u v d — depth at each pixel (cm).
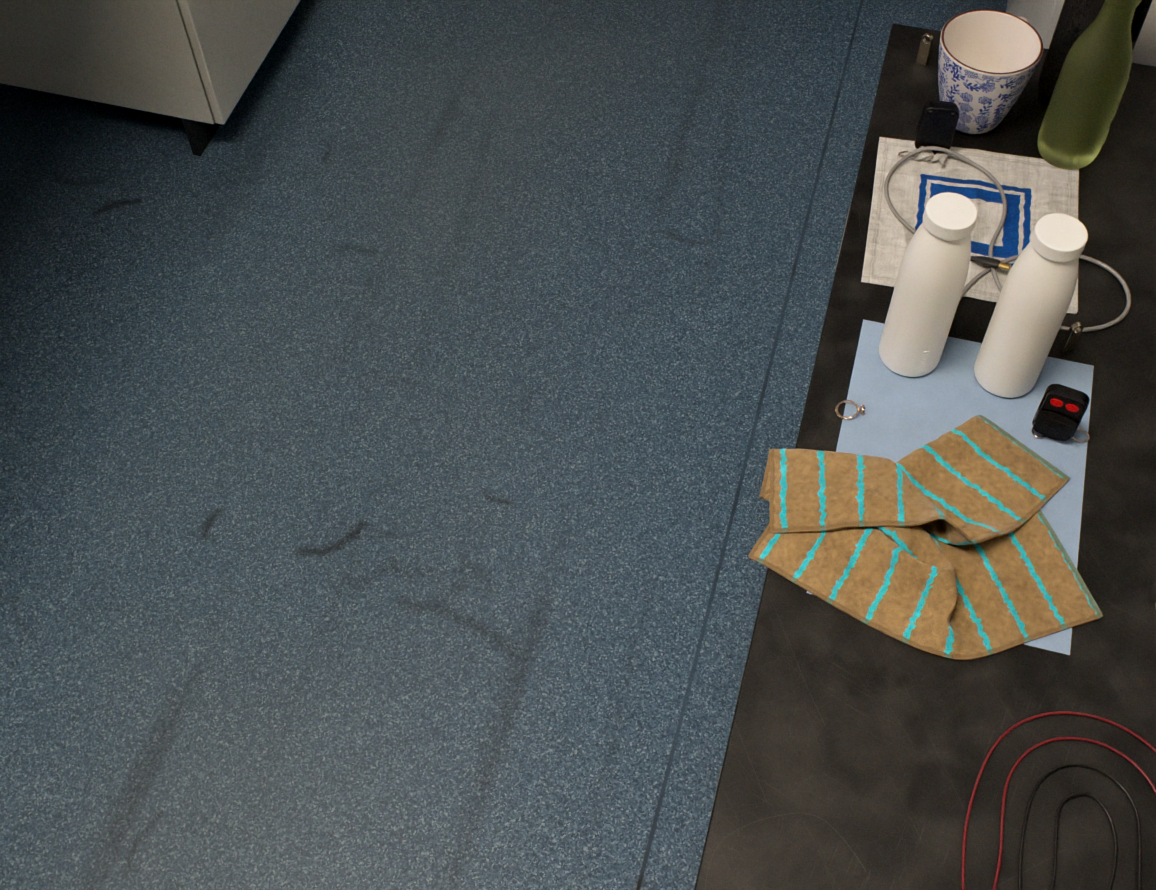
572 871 177.3
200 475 213.2
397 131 256.9
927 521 109.5
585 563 203.3
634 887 176.0
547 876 176.9
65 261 239.2
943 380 122.1
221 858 178.9
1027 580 110.2
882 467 114.7
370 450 215.5
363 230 242.5
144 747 187.8
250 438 217.1
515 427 217.6
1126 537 112.6
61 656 195.8
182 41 230.5
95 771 185.9
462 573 202.6
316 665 194.4
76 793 184.2
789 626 108.4
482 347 227.0
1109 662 106.3
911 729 103.4
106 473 213.7
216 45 236.0
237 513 209.1
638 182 248.4
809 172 249.2
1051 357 123.4
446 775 184.9
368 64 267.8
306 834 180.5
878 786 100.9
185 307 232.8
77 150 255.1
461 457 214.5
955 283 112.0
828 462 115.7
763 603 109.6
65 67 244.0
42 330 230.4
